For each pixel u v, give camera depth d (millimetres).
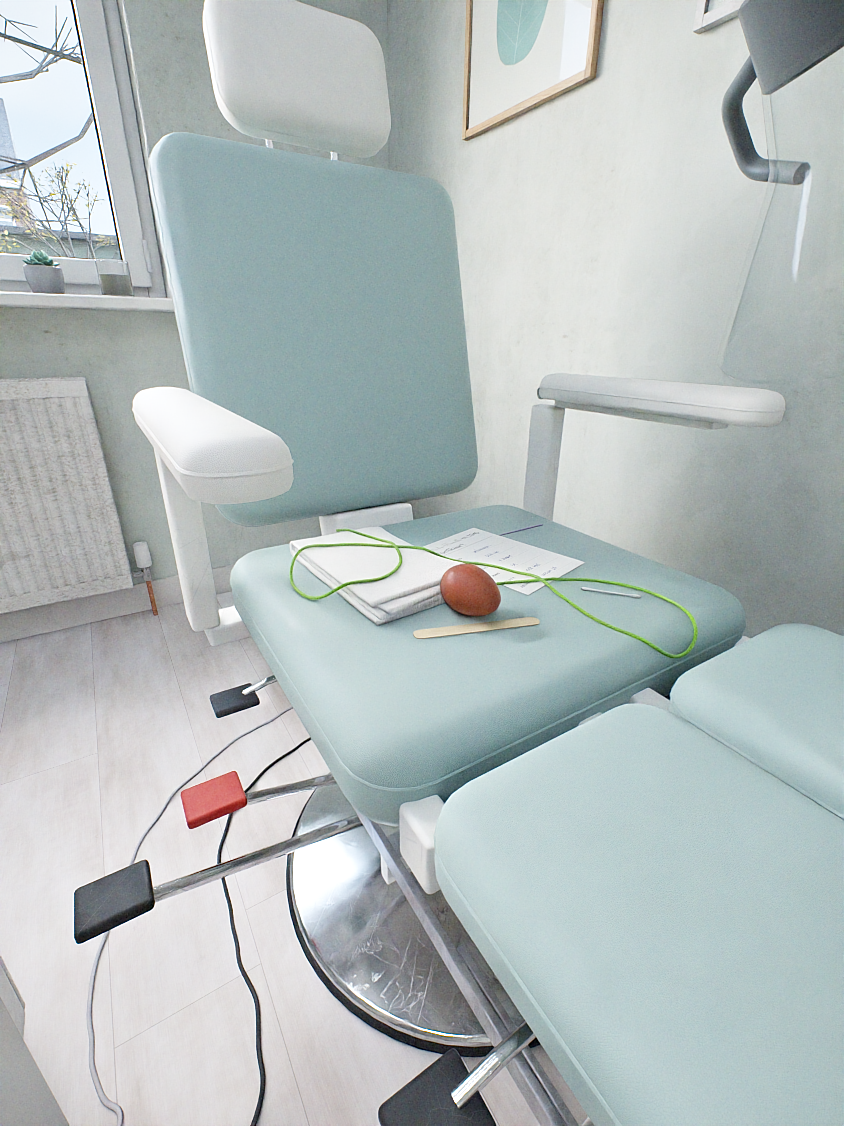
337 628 590
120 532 1551
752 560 957
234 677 1411
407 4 1454
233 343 815
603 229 1079
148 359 1520
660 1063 237
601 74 1015
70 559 1503
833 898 303
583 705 520
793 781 421
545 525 922
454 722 454
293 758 1143
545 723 495
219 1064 662
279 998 729
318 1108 625
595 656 548
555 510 1360
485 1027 519
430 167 1511
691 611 638
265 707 1299
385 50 1569
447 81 1381
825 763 410
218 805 721
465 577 587
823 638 571
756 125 817
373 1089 641
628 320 1072
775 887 309
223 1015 710
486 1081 298
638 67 953
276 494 355
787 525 895
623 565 759
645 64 941
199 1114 619
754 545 948
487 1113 290
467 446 1064
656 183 967
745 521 953
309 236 854
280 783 1078
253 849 939
